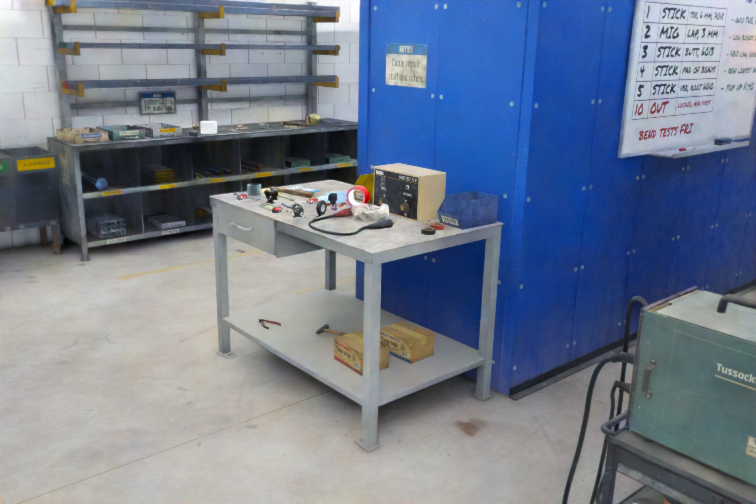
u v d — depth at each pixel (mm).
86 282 5114
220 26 6612
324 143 6834
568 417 3414
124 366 3841
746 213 4967
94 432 3202
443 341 3687
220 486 2838
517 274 3418
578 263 3731
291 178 7351
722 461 1896
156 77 6333
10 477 2868
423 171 3370
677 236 4379
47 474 2892
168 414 3366
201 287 5062
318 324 3872
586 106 3461
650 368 1981
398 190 3378
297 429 3261
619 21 3478
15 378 3683
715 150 4115
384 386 3199
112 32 6004
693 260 4598
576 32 3280
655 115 3852
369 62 3950
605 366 3959
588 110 3479
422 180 3268
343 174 7466
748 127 4629
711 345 1865
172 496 2771
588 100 3460
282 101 7222
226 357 3966
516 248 3396
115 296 4855
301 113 7403
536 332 3625
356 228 3199
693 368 1913
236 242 6176
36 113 5767
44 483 2834
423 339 3445
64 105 5803
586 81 3415
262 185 6935
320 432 3240
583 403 3549
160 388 3611
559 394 3634
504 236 3437
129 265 5507
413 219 3335
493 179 3428
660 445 2054
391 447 3133
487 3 3279
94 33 5914
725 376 1851
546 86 3228
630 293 4162
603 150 3642
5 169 5227
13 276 5207
